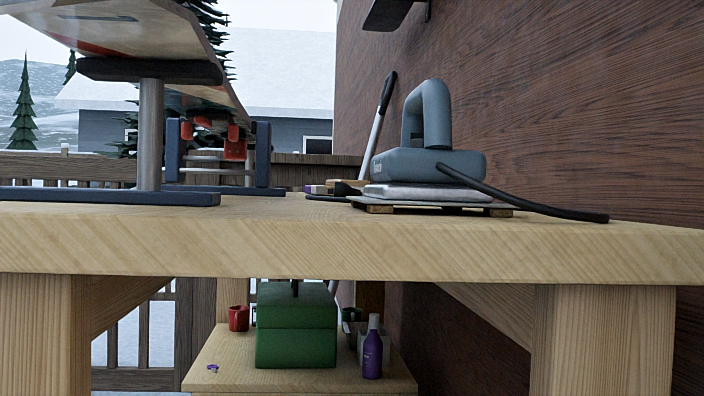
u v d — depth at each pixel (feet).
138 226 1.122
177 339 7.362
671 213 1.611
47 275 1.173
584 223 1.390
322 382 3.916
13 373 1.172
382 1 5.022
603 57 2.008
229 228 1.137
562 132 2.315
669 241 1.215
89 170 7.214
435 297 4.355
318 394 3.874
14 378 1.173
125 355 8.140
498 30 3.116
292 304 4.214
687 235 1.219
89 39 1.430
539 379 1.338
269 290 4.739
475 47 3.528
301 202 2.339
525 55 2.726
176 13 1.136
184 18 1.205
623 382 1.285
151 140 1.664
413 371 5.064
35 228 1.106
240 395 3.830
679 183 1.580
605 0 2.001
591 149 2.077
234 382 3.853
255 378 3.949
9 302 1.168
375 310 5.619
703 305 1.467
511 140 2.880
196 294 7.205
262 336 4.147
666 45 1.652
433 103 1.617
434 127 1.603
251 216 1.227
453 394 3.773
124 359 7.980
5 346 1.170
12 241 1.103
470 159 1.610
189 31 1.332
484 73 3.340
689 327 1.518
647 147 1.735
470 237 1.178
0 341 1.168
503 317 1.956
